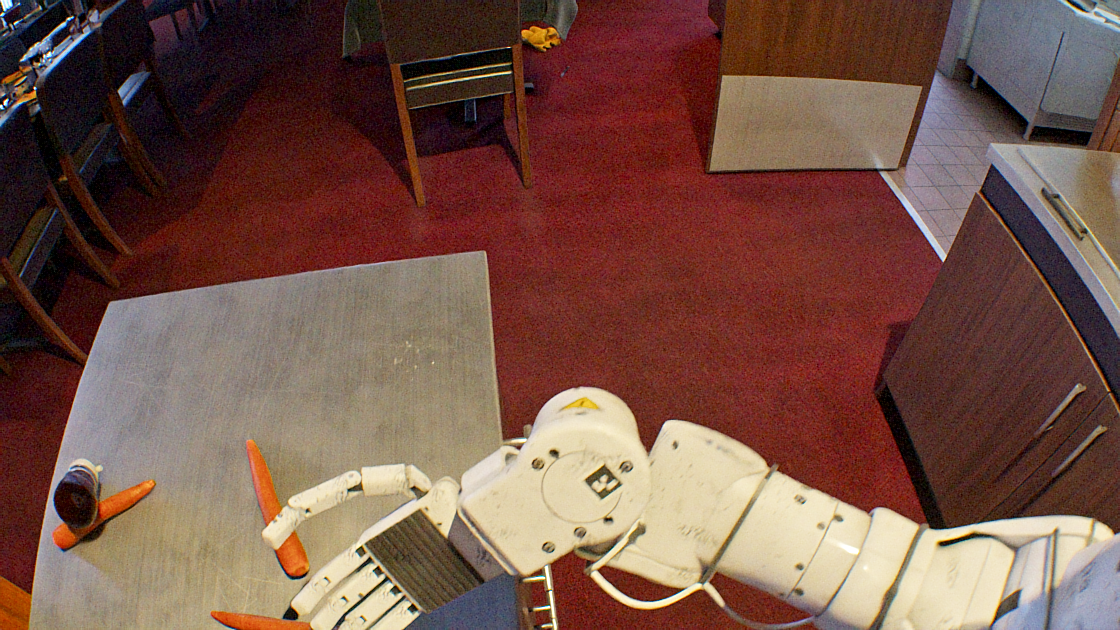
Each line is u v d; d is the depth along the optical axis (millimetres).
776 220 2206
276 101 2998
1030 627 236
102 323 748
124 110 2216
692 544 377
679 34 3332
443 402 659
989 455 1111
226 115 2956
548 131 2624
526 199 2312
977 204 1107
